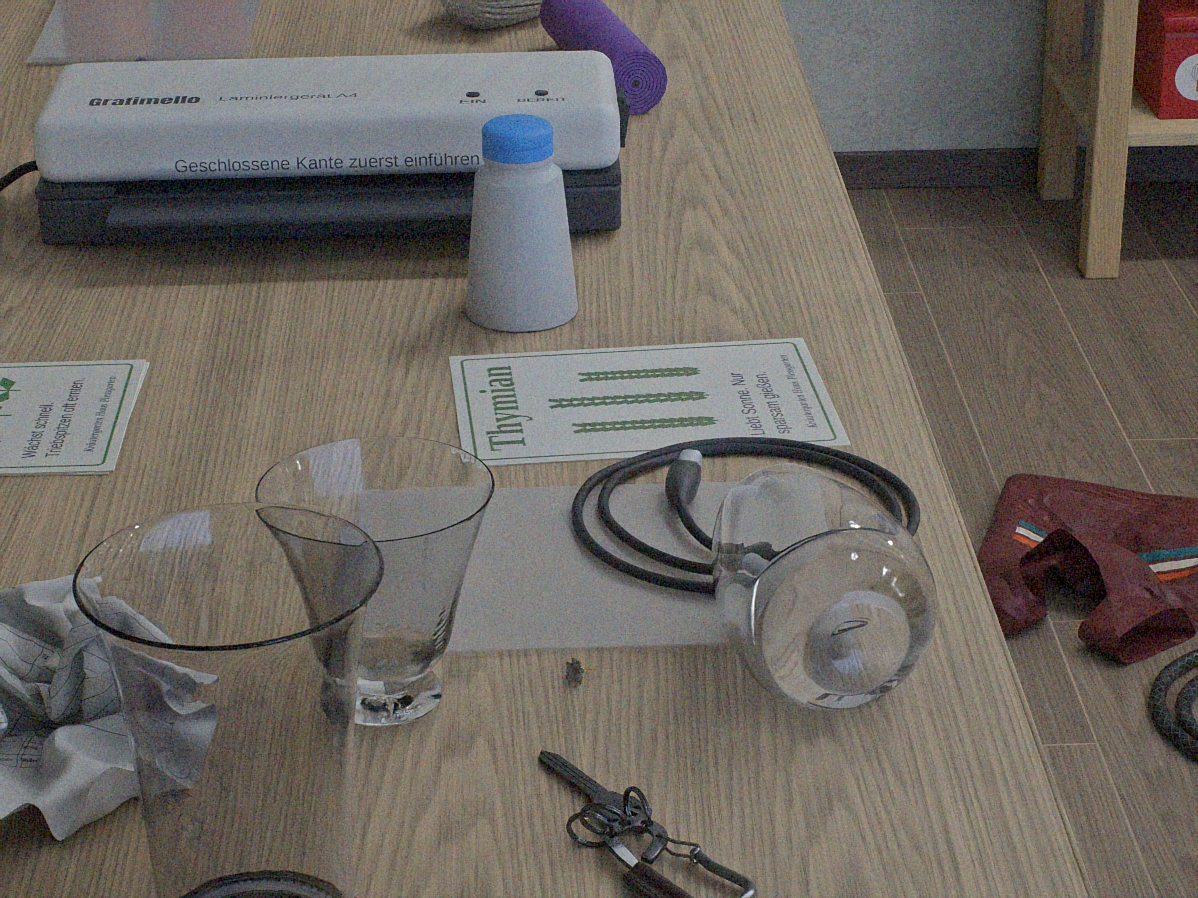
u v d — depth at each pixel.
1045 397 3.492
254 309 1.486
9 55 1.926
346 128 1.542
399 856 1.000
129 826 1.020
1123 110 3.752
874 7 4.100
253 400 1.375
